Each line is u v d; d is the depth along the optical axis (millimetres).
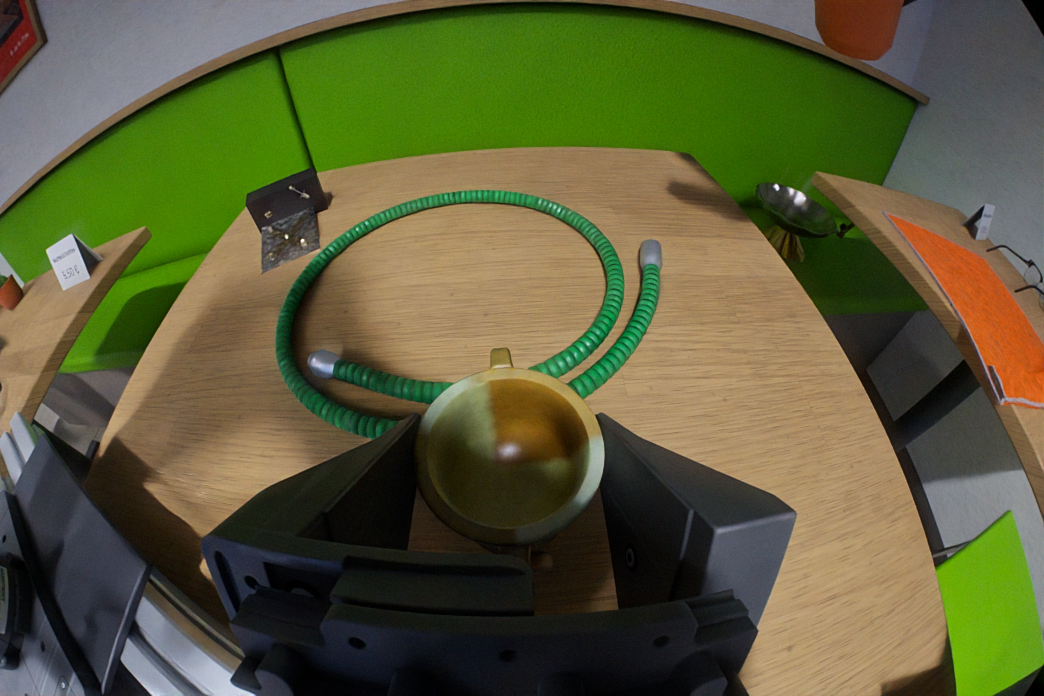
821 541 139
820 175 424
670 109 688
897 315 735
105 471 171
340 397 211
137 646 81
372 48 562
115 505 157
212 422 201
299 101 619
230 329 254
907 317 745
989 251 329
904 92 517
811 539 141
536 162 399
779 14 510
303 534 55
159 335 257
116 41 394
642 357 221
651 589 75
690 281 263
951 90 407
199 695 79
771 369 210
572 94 671
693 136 737
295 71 567
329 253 290
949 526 543
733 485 69
